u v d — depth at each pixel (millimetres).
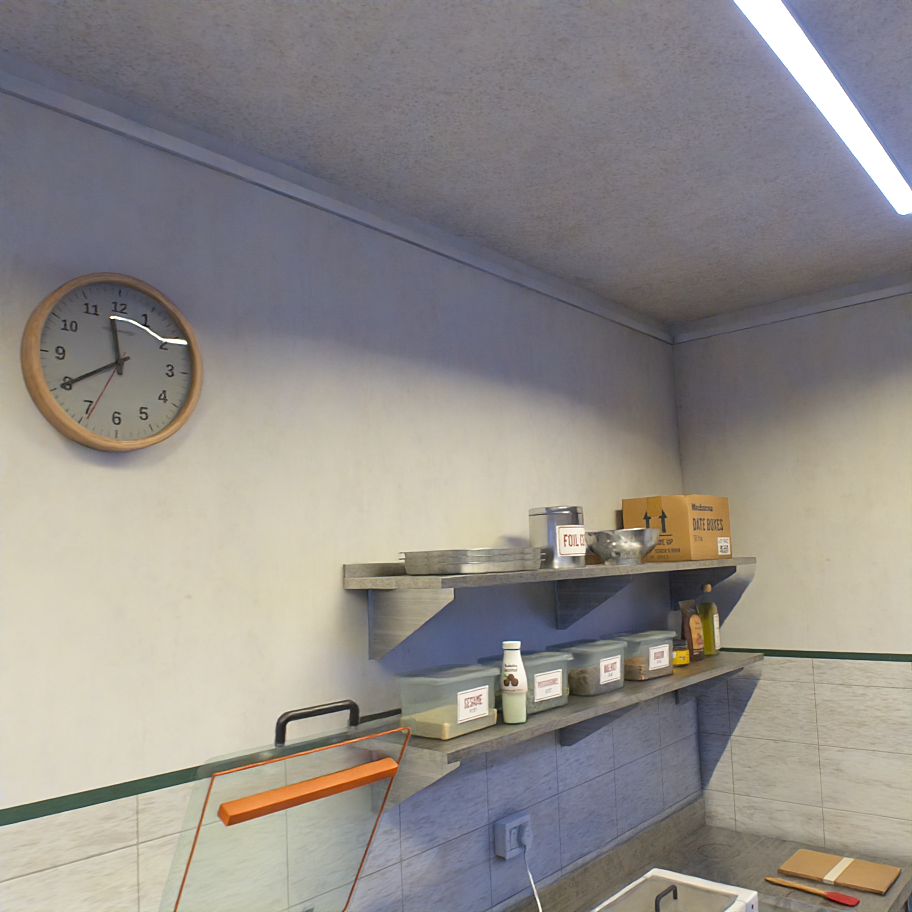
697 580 2669
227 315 1509
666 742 2600
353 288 1765
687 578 2694
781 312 2670
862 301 2494
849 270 2410
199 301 1466
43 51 1244
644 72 1375
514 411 2166
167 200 1437
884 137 1611
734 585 2734
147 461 1354
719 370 2825
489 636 1983
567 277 2407
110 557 1287
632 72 1374
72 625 1228
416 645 1789
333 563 1637
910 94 1451
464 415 2005
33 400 1216
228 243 1528
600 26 1248
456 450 1967
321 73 1347
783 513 2637
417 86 1397
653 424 2774
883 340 2458
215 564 1431
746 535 2718
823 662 2514
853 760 2429
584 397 2447
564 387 2368
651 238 2124
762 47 1308
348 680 1631
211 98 1405
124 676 1281
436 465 1906
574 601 2174
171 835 1306
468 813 1853
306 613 1571
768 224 2049
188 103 1416
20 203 1235
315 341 1666
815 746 2510
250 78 1351
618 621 2453
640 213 1964
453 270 2037
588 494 2403
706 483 2830
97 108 1333
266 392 1558
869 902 2035
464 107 1470
